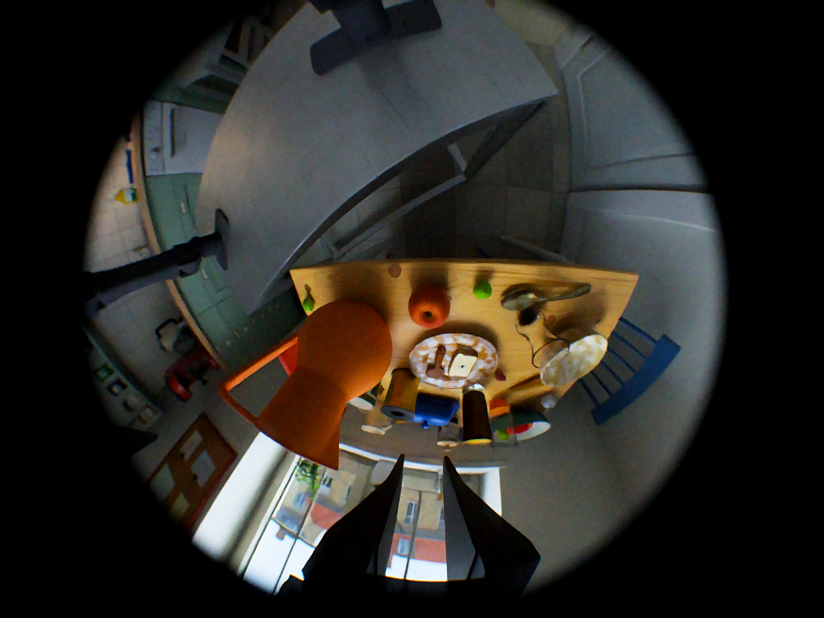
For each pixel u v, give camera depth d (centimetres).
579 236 56.5
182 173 29.1
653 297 19.5
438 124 13.6
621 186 25.5
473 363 28.7
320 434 11.7
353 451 54.9
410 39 7.1
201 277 52.0
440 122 13.4
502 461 35.9
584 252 54.5
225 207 24.5
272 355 16.7
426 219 85.9
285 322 117.2
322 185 19.8
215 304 61.6
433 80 10.5
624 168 21.2
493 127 21.0
